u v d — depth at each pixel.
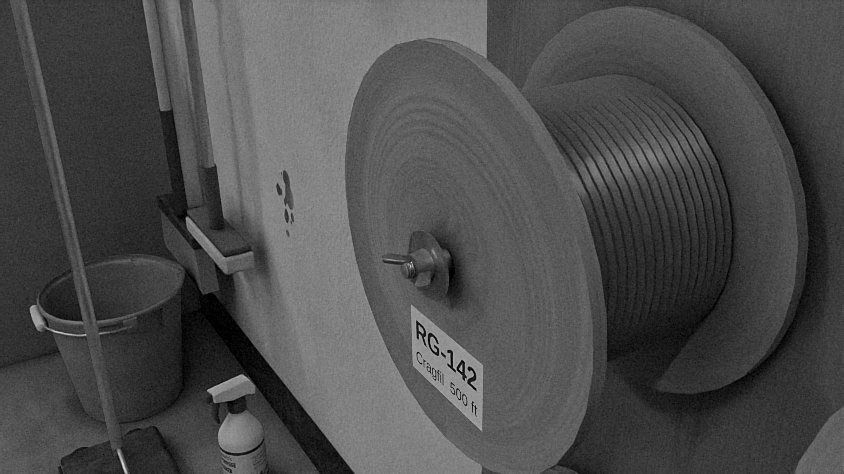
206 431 1.719
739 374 0.542
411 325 0.586
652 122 0.509
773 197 0.486
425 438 1.162
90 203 1.904
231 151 1.611
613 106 0.513
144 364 1.695
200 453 1.659
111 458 1.562
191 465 1.629
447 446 1.108
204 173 1.550
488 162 0.454
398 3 0.938
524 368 0.473
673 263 0.497
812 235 0.501
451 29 0.859
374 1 0.984
